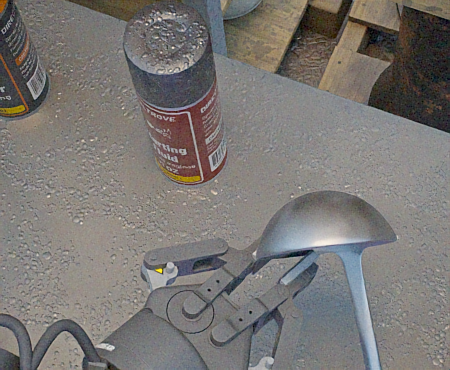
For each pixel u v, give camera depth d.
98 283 0.909
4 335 0.895
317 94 0.969
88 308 0.900
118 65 0.993
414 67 1.410
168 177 0.937
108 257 0.918
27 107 0.965
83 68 0.994
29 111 0.972
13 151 0.964
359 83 1.806
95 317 0.897
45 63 0.999
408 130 0.948
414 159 0.937
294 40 1.988
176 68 0.757
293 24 1.816
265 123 0.960
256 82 0.977
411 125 0.950
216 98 0.838
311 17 1.949
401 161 0.937
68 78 0.991
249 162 0.945
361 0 1.871
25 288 0.911
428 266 0.897
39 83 0.957
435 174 0.930
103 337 0.889
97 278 0.910
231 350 0.687
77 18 1.016
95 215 0.934
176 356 0.650
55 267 0.917
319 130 0.954
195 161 0.893
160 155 0.899
